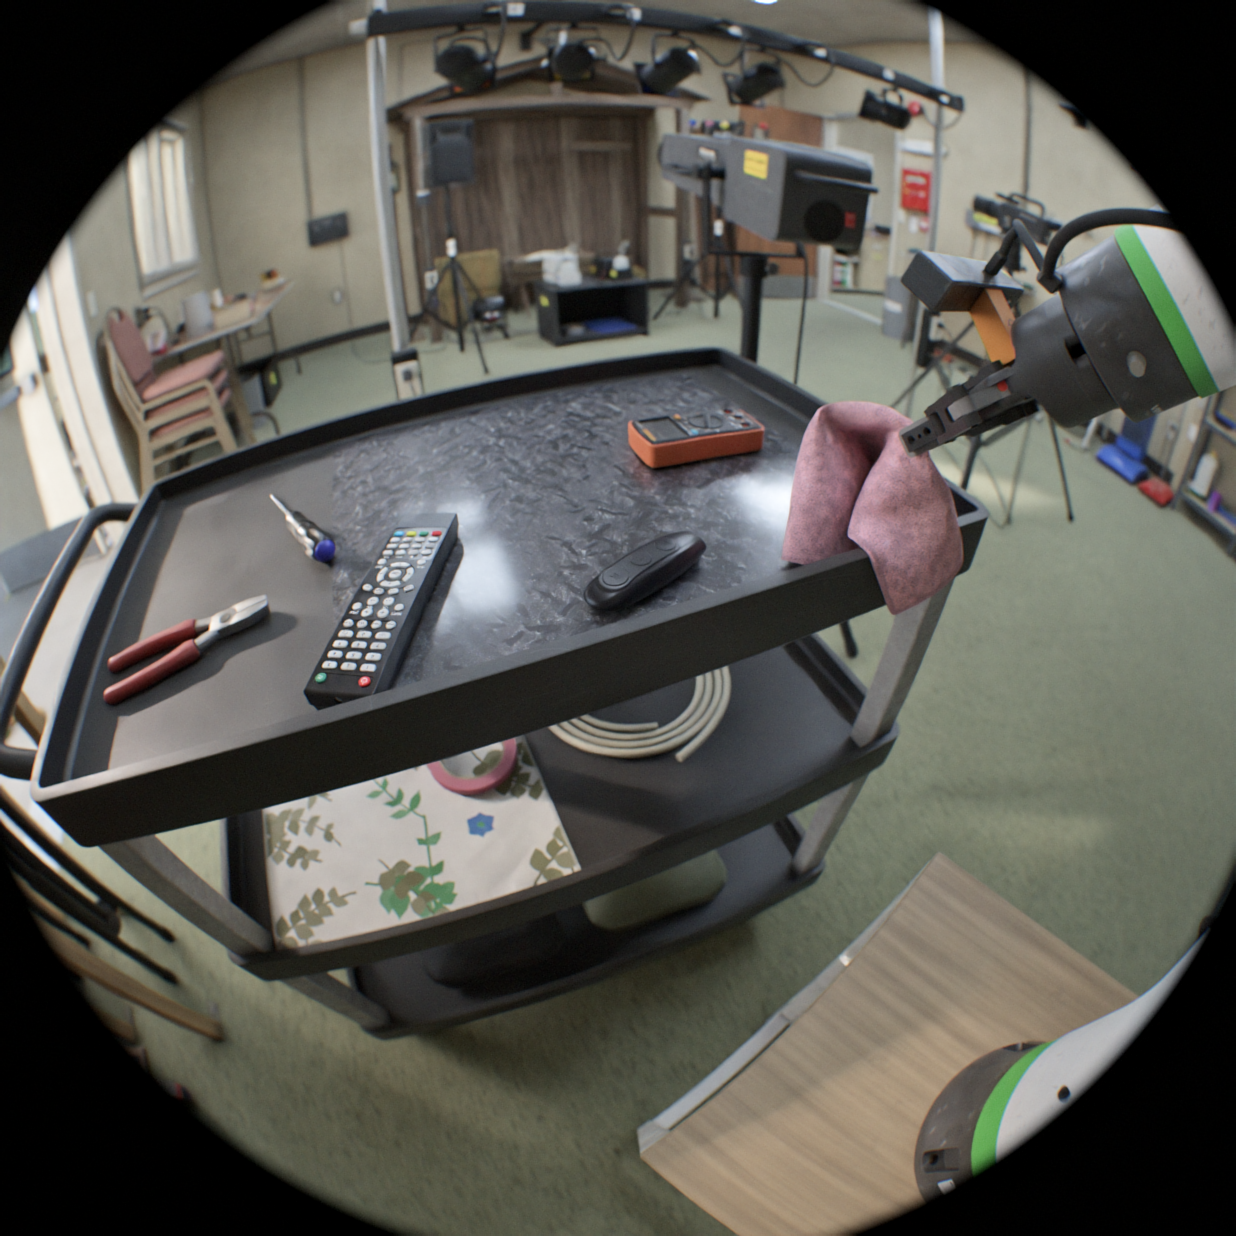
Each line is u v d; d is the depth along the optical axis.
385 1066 0.771
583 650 0.350
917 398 3.156
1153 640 1.540
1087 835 1.049
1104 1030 0.155
